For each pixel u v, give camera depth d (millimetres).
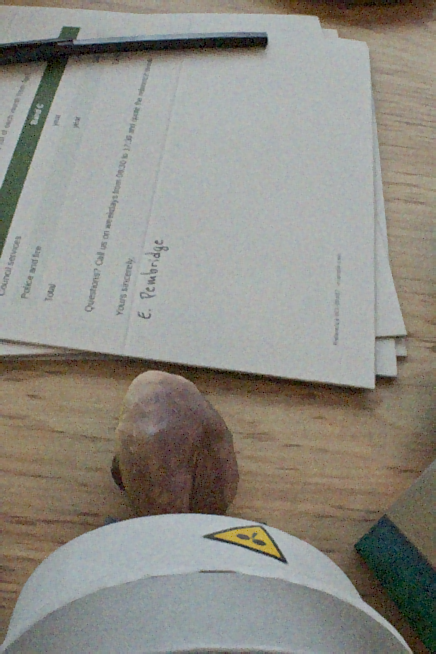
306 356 309
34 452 285
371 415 306
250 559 139
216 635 89
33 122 355
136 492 242
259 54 393
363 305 323
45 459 284
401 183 367
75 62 378
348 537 281
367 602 270
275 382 309
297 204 345
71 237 325
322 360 308
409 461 298
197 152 354
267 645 88
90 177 341
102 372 304
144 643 88
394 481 294
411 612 261
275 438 298
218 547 141
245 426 299
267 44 394
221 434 270
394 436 303
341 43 405
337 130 371
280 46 398
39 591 138
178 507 248
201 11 417
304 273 328
